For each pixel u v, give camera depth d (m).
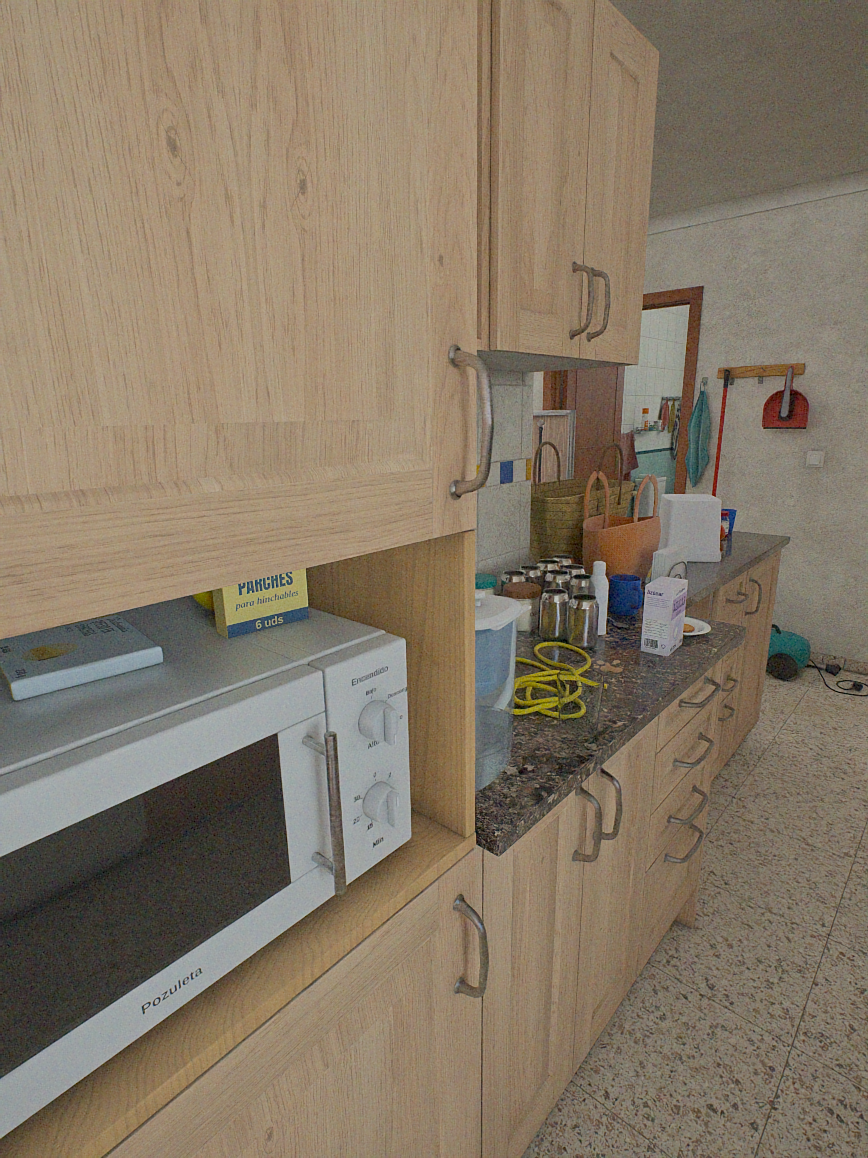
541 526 1.917
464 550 0.660
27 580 0.355
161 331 0.389
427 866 0.708
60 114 0.332
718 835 2.132
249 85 0.405
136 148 0.362
